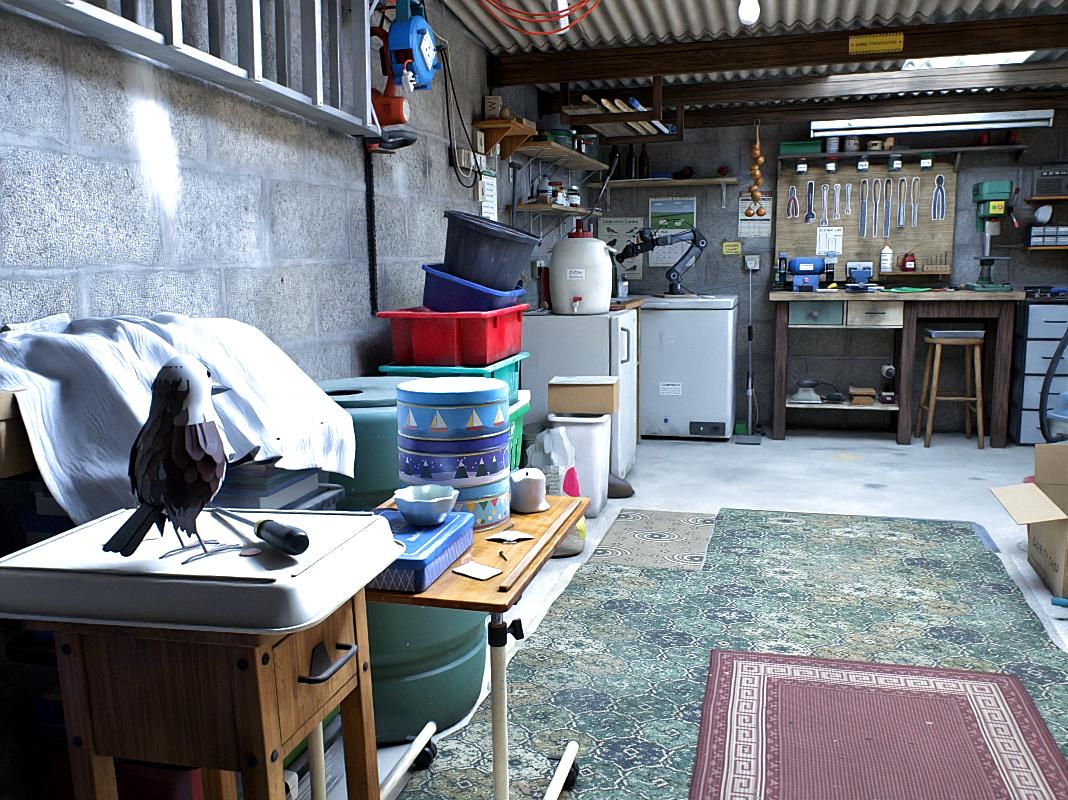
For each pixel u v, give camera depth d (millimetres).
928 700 2344
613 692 2425
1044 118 4966
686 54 3854
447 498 1545
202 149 2135
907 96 5200
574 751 1983
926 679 2457
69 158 1746
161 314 1830
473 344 2842
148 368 1547
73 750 1154
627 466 4638
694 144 5895
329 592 1098
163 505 1095
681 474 4777
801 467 4884
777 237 5794
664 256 6052
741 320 5988
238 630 1025
